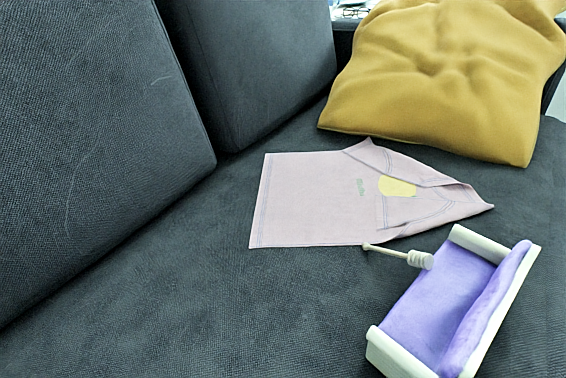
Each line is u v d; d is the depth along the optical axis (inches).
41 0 14.71
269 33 26.38
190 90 24.71
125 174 18.44
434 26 26.94
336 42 38.41
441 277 13.83
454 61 24.34
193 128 22.38
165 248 19.81
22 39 14.14
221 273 17.69
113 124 17.59
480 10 25.61
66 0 15.46
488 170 22.66
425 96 24.35
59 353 14.90
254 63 25.68
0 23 13.53
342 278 16.58
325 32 34.18
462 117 23.09
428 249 17.51
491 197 20.36
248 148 29.49
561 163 22.37
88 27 16.18
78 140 16.29
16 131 14.14
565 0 25.36
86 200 16.89
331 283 16.41
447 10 26.58
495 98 22.46
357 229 19.17
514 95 22.60
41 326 16.16
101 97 17.04
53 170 15.47
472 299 12.77
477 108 22.66
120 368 14.04
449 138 24.17
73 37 15.66
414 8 28.17
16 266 14.95
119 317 16.14
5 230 14.25
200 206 23.11
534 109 22.59
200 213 22.40
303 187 23.26
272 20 26.66
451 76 23.50
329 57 35.59
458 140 23.80
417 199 20.69
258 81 26.46
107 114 17.35
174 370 13.60
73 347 15.07
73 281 18.50
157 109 19.60
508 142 22.31
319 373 12.91
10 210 14.26
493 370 12.31
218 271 17.83
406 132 25.96
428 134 25.23
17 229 14.61
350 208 20.79
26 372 14.33
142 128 18.91
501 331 13.48
